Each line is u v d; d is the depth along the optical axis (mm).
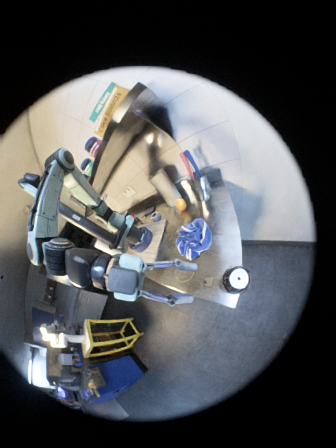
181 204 371
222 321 417
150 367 470
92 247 4772
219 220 242
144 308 1195
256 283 318
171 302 91
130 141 255
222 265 186
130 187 661
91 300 1739
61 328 602
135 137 243
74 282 74
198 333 509
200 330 517
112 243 352
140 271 91
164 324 837
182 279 271
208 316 554
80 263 72
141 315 1152
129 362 534
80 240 4320
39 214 71
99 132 126
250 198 229
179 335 626
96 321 778
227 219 216
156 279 353
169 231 429
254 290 310
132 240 466
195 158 267
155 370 406
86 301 1648
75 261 70
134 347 834
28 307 776
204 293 192
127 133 165
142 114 78
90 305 1702
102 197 936
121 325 1286
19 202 374
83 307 1571
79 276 73
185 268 106
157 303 1096
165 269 345
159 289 1203
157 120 131
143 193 695
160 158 352
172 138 196
